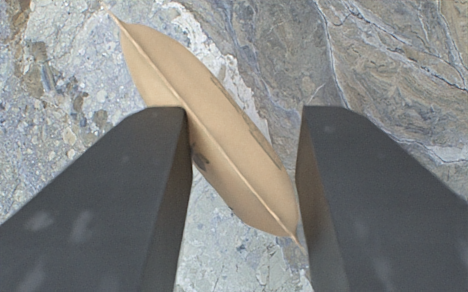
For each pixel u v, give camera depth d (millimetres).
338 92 261
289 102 261
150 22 262
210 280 263
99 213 67
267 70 261
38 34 263
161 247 69
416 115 260
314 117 92
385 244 60
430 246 60
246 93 262
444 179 260
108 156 81
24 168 264
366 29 260
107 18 262
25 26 263
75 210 68
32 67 264
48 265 58
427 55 259
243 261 263
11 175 265
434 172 260
